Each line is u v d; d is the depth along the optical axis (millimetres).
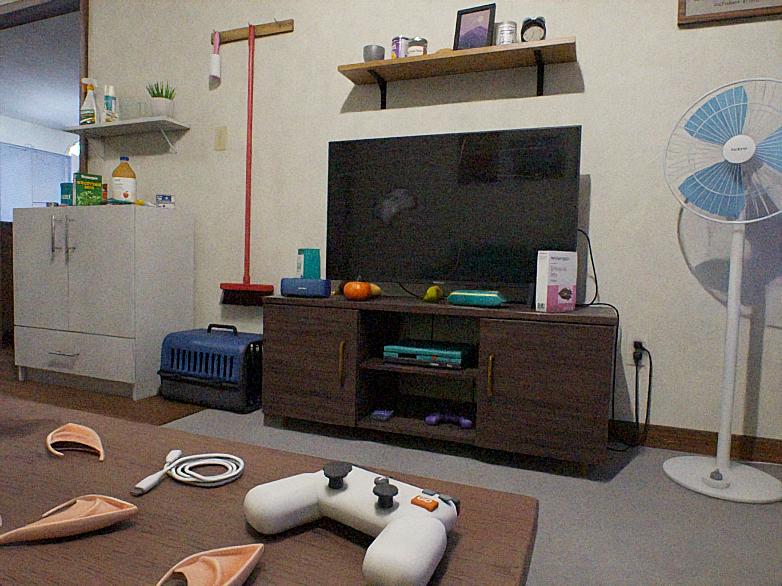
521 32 1832
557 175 1750
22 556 342
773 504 1399
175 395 2240
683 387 1801
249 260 2457
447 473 1571
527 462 1674
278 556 354
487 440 1620
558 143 1744
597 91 1862
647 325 1836
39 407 677
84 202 2552
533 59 1873
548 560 1114
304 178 2327
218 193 2508
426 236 1931
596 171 1876
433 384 2144
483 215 1849
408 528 338
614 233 1863
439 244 1914
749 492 1428
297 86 2320
